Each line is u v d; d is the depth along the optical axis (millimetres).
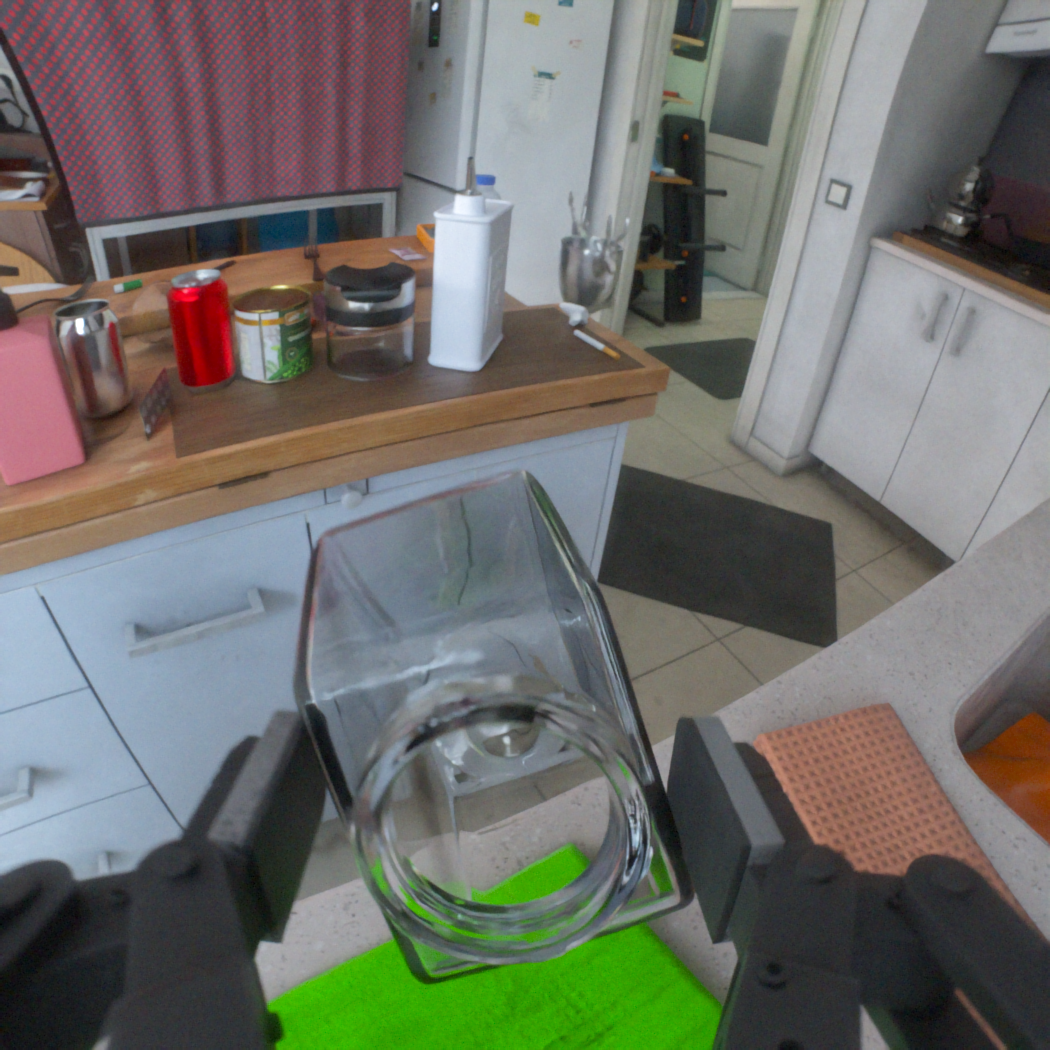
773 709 318
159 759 745
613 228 2649
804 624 1672
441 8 2047
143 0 1365
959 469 1750
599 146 2578
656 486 2109
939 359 1712
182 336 581
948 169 1772
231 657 722
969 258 1596
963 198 1586
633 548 1846
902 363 1830
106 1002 63
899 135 1563
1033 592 420
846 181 1680
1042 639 481
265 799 85
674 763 118
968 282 1538
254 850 76
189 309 564
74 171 1480
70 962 59
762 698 323
